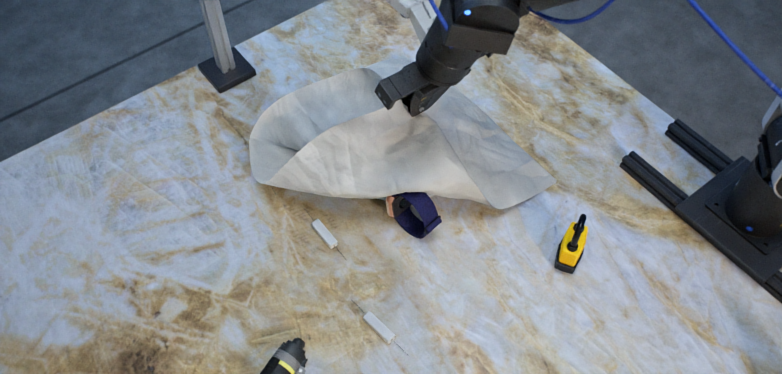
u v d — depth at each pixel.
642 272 0.863
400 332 0.817
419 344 0.809
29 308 0.831
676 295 0.846
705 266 0.868
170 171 0.943
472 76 1.042
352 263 0.867
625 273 0.862
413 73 0.768
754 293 0.848
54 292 0.843
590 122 0.995
